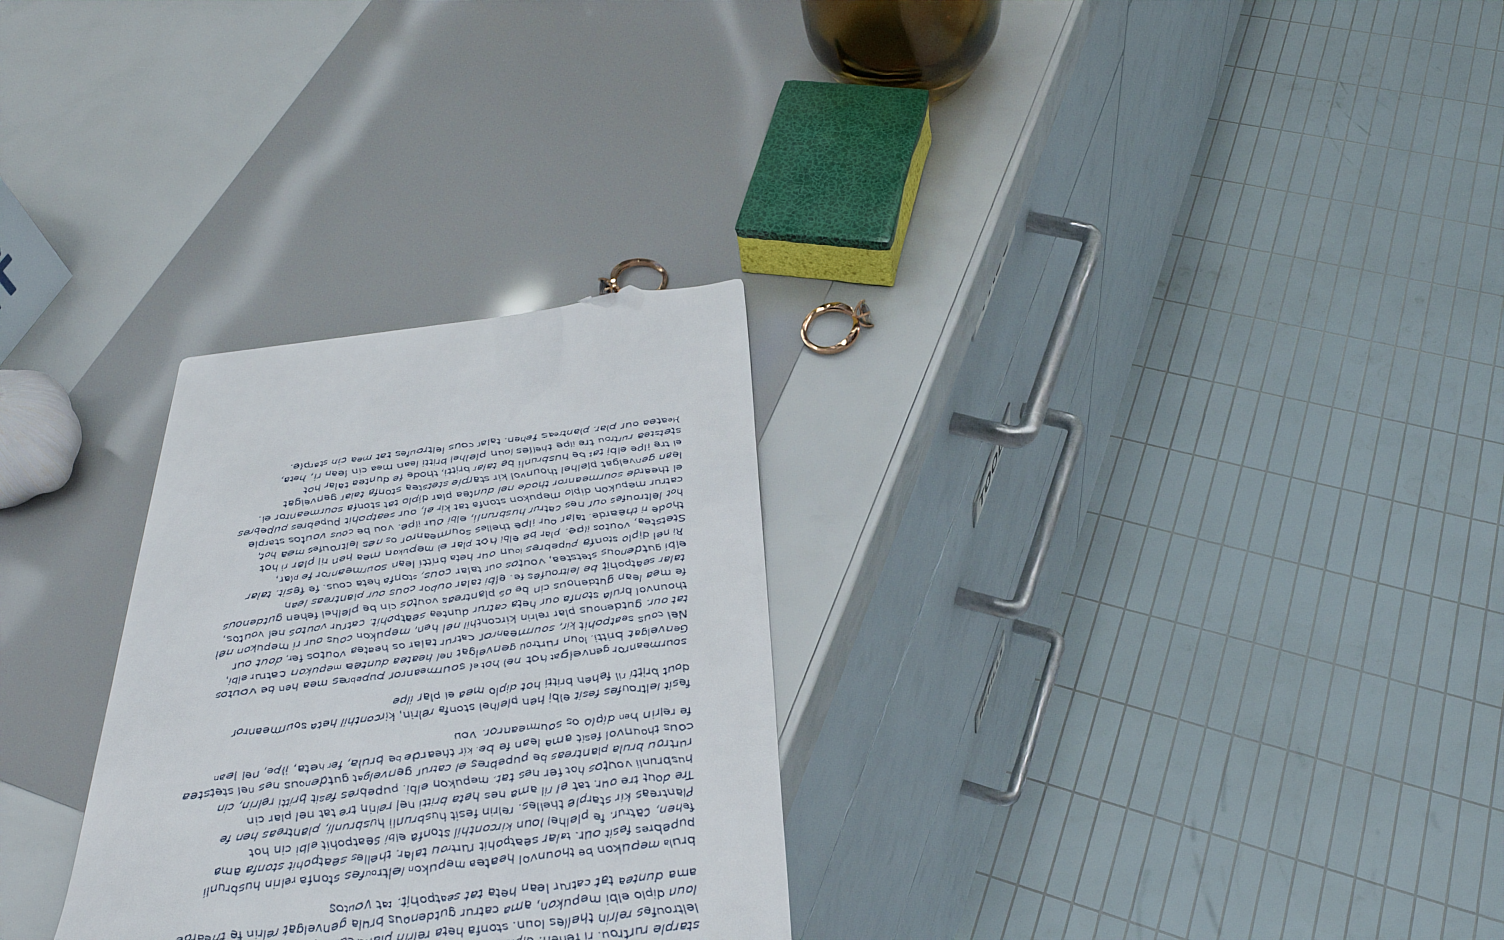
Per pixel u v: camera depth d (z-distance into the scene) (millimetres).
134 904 438
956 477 711
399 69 644
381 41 656
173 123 642
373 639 480
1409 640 1412
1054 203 796
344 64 650
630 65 627
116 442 541
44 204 621
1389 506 1496
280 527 510
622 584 481
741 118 601
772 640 464
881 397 513
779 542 485
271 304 572
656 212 576
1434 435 1537
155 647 488
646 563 485
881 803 726
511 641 474
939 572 728
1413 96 1814
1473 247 1671
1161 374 1621
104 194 621
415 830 441
